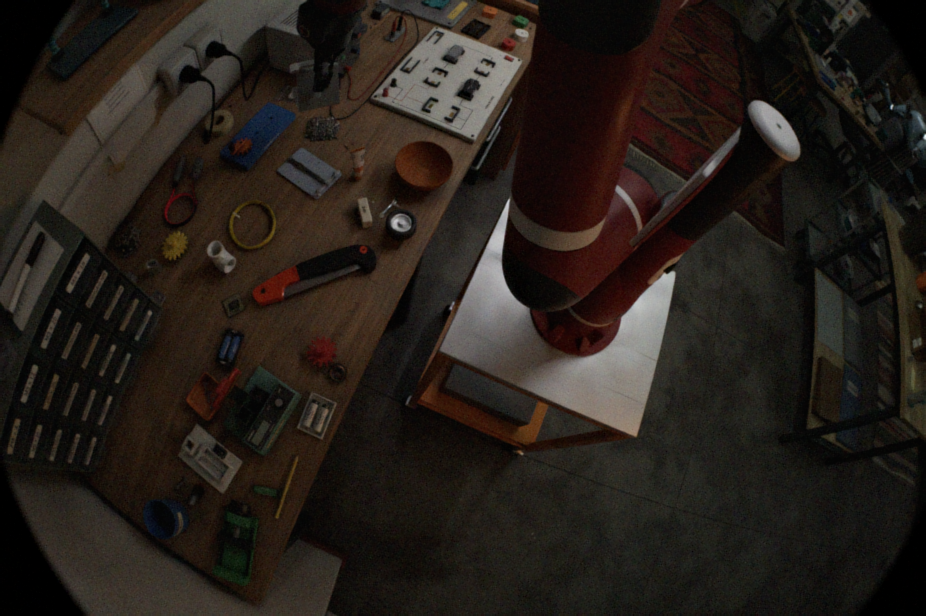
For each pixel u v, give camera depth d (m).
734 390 1.993
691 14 3.348
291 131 0.932
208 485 0.659
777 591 1.651
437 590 1.443
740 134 0.414
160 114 0.739
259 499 0.675
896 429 2.250
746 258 2.309
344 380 0.782
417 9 1.150
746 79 3.118
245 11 0.814
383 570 1.433
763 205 2.515
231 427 0.690
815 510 1.864
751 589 1.638
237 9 0.782
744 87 3.043
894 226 1.530
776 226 2.486
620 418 0.887
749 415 1.966
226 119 0.883
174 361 0.717
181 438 0.674
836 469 1.989
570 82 0.318
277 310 0.797
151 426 0.664
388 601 1.391
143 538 0.584
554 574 1.543
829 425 1.617
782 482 1.879
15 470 0.381
